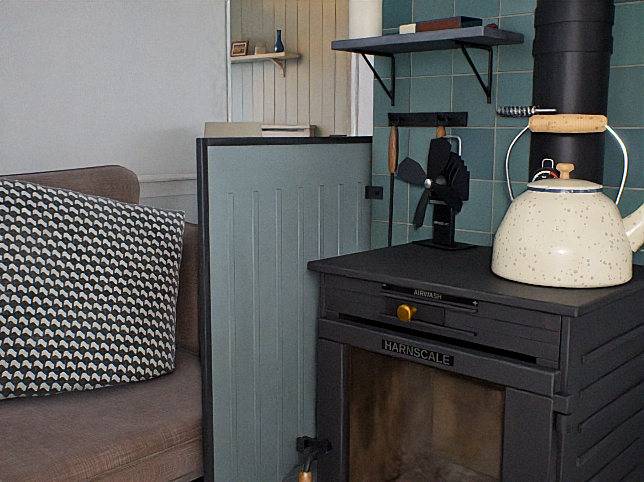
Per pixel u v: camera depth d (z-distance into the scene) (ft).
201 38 8.671
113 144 7.958
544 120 3.339
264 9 16.341
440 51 5.042
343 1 14.813
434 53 5.075
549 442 2.926
